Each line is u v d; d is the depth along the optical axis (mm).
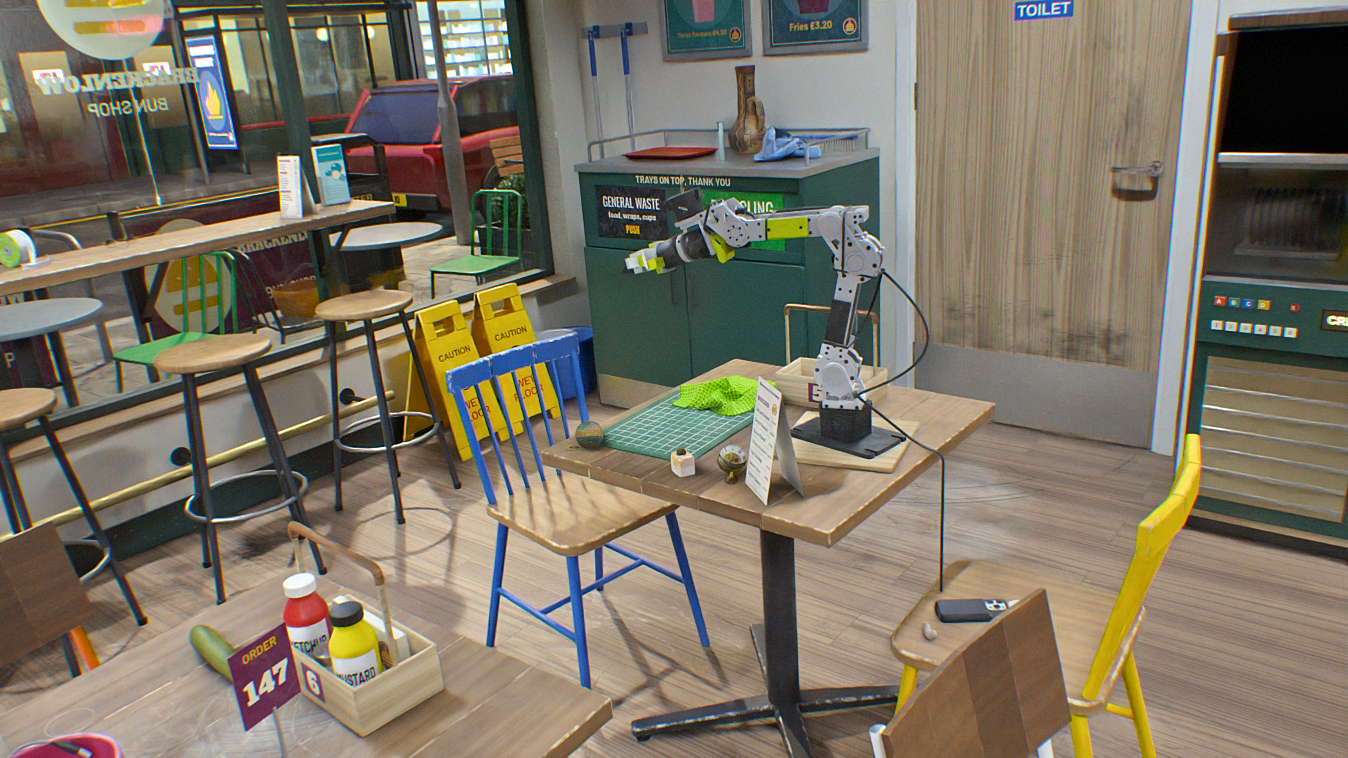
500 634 2813
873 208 3985
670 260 2009
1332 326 2647
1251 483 2923
